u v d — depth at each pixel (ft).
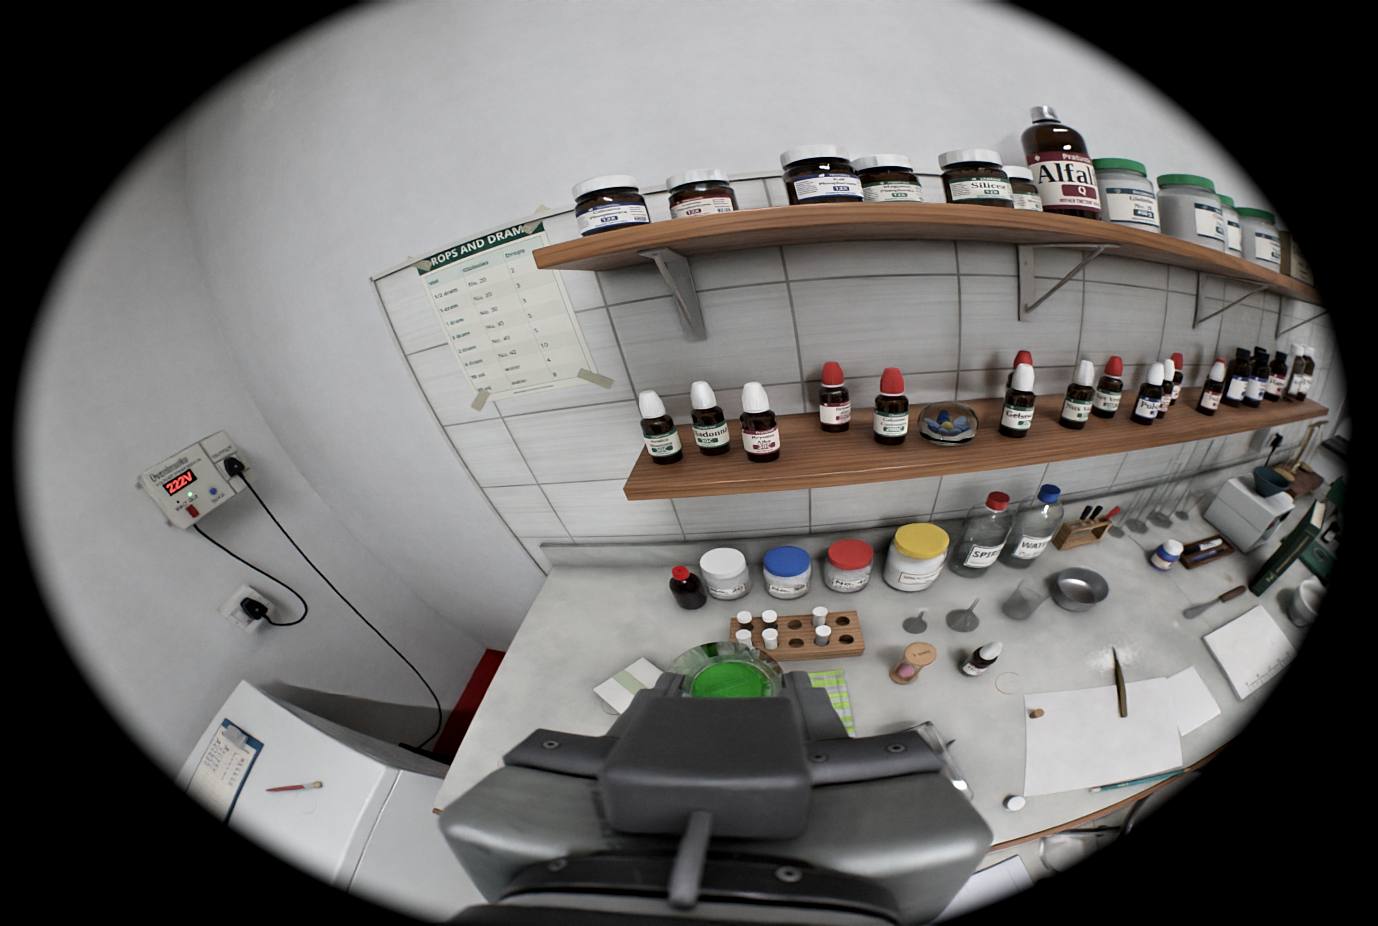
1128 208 0.556
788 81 0.739
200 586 1.246
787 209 0.682
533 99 0.833
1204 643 0.623
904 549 1.562
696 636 1.685
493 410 1.725
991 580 1.576
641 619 1.842
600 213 0.820
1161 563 1.124
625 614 1.890
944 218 0.630
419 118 0.845
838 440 1.279
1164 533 1.332
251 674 1.296
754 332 1.391
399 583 3.007
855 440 1.258
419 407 1.759
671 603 1.926
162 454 1.177
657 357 1.494
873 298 1.248
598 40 0.637
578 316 1.416
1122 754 0.438
